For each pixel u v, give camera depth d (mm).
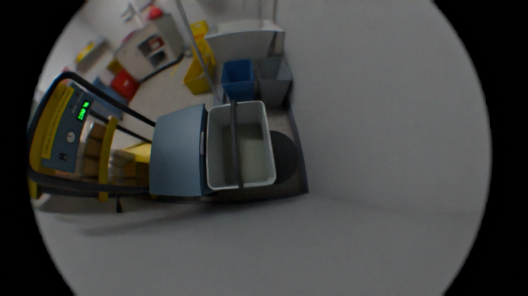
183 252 125
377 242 69
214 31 523
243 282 77
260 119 489
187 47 1035
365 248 74
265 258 129
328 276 61
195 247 152
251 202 608
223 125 505
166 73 1067
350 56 168
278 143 693
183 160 303
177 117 340
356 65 165
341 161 332
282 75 699
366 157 218
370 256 55
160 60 1005
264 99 757
